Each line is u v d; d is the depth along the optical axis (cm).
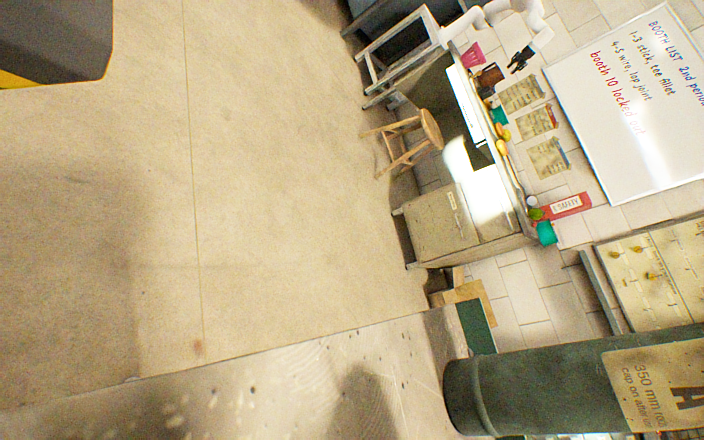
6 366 61.7
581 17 229.4
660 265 185.1
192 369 13.2
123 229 87.5
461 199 191.3
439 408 27.1
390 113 300.1
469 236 185.6
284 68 182.7
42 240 73.2
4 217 69.4
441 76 233.9
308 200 156.5
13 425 8.8
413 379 25.6
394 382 23.5
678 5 198.0
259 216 128.1
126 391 11.2
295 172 156.4
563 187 221.8
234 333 101.9
